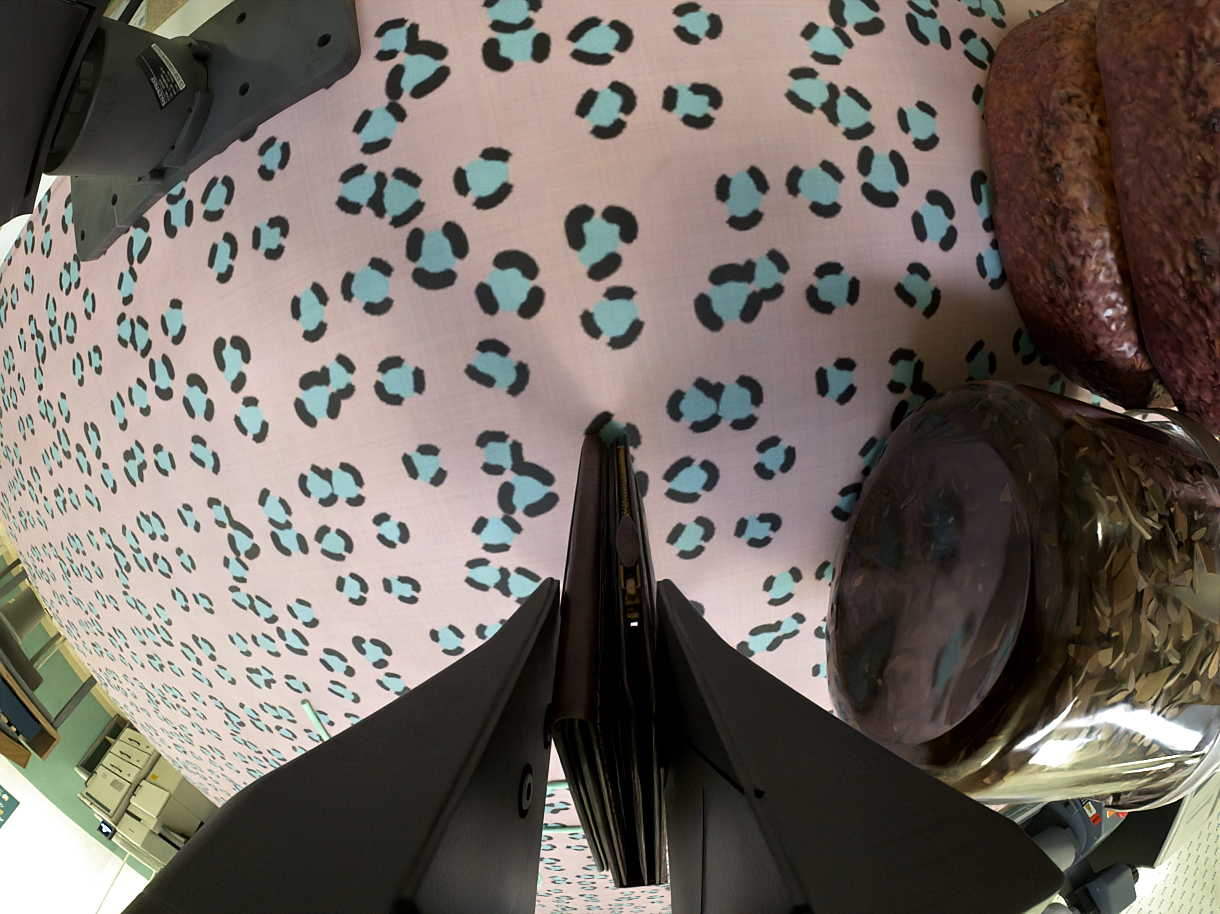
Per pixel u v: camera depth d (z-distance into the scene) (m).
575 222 0.141
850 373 0.160
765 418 0.167
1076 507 0.063
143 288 0.141
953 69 0.110
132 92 0.067
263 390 0.162
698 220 0.141
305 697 0.238
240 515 0.185
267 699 0.245
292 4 0.093
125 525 0.192
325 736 0.249
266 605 0.207
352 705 0.237
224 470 0.176
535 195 0.138
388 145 0.129
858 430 0.168
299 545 0.190
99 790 1.286
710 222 0.141
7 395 0.155
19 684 0.620
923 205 0.134
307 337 0.154
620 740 0.111
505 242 0.144
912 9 0.101
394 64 0.117
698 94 0.124
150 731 0.319
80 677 1.876
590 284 0.149
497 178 0.135
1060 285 0.109
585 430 0.168
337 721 0.246
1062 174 0.085
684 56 0.119
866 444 0.170
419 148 0.130
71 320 0.142
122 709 0.311
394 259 0.145
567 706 0.060
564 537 0.186
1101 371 0.113
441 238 0.142
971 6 0.095
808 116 0.125
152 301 0.144
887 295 0.148
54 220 0.117
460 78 0.121
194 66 0.090
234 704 0.254
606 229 0.142
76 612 0.241
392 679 0.224
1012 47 0.088
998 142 0.109
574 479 0.176
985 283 0.144
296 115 0.121
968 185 0.129
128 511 0.188
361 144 0.128
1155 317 0.071
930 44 0.107
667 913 0.446
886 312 0.151
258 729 0.265
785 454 0.172
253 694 0.244
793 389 0.162
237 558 0.195
